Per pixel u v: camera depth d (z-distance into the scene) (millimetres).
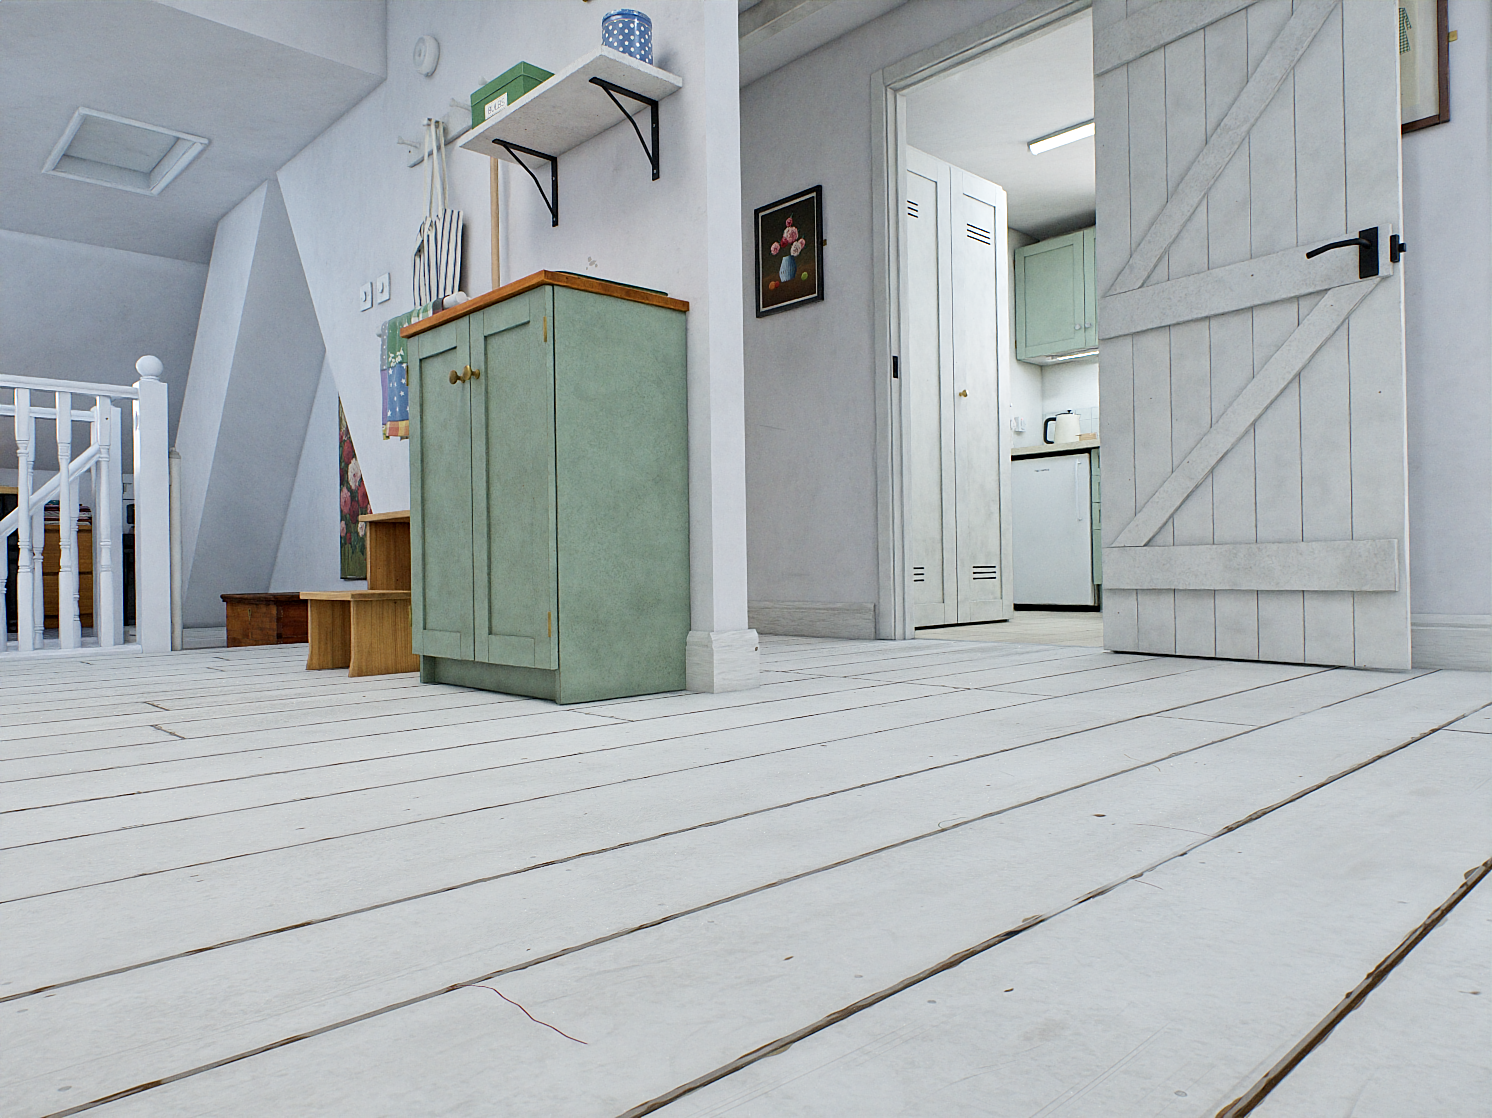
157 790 1275
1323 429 2466
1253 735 1542
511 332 2103
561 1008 620
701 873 890
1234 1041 565
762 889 849
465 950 718
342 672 2755
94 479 4099
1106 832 1003
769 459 4068
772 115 4040
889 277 3617
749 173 4139
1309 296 2490
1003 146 4797
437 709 1981
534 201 2696
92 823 1107
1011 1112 495
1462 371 2382
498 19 2824
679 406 2225
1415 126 2429
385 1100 515
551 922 772
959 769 1322
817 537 3881
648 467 2163
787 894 829
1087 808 1102
